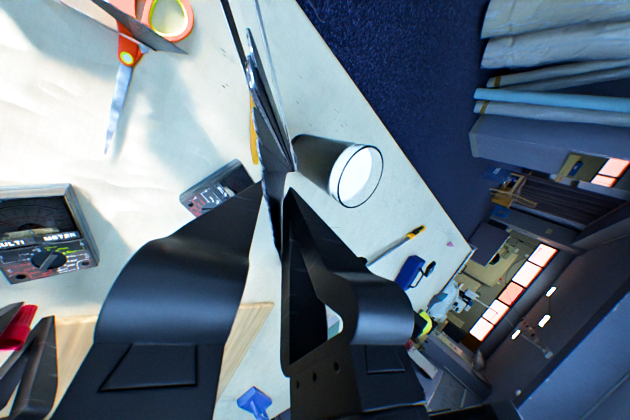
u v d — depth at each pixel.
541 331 4.619
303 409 0.059
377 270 0.894
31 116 0.187
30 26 0.167
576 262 5.941
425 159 2.424
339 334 0.053
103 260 0.273
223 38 0.240
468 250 2.269
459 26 1.689
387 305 0.053
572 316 3.797
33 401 0.149
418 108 1.880
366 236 0.684
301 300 0.085
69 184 0.216
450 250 1.654
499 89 2.252
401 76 1.566
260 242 0.421
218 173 0.295
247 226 0.064
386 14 1.250
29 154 0.196
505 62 1.991
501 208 6.831
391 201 0.673
